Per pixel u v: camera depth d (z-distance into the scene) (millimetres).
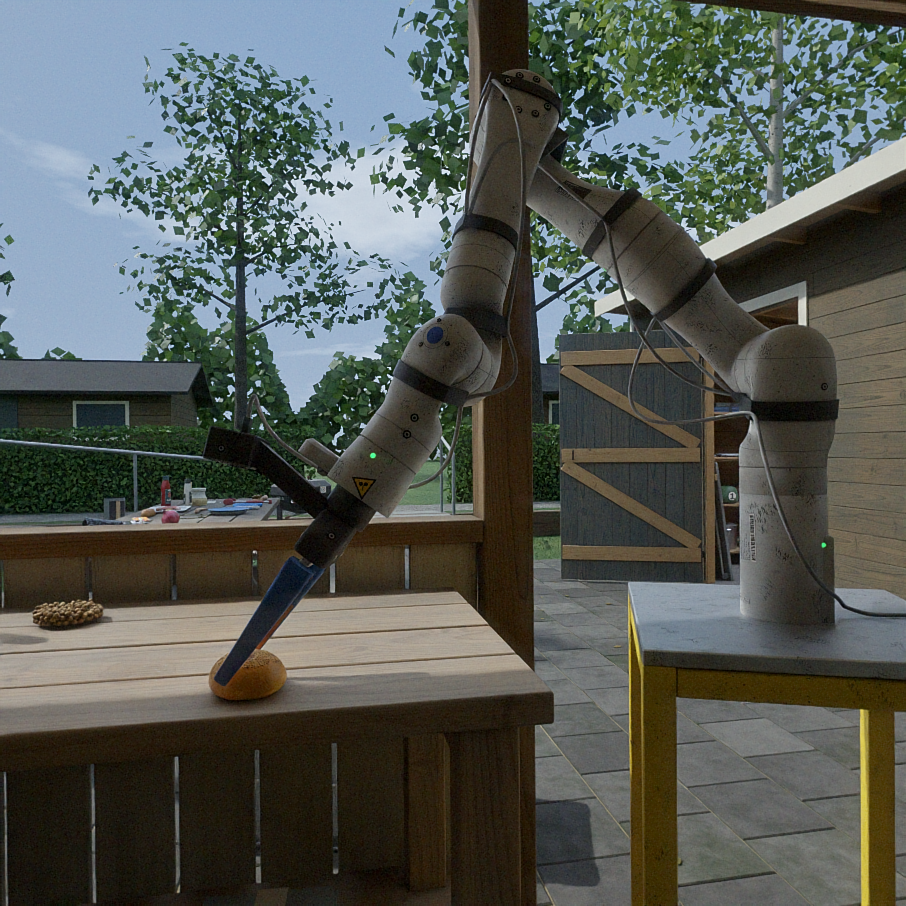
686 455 5367
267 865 1152
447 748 1208
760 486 772
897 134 6241
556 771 2322
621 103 7388
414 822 1081
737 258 4928
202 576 1131
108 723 593
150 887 1118
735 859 1819
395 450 665
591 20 6586
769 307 4584
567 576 5575
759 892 1684
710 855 1838
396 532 1155
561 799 2138
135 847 1113
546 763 2382
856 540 3859
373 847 1184
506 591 1190
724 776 2277
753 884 1715
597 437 5521
